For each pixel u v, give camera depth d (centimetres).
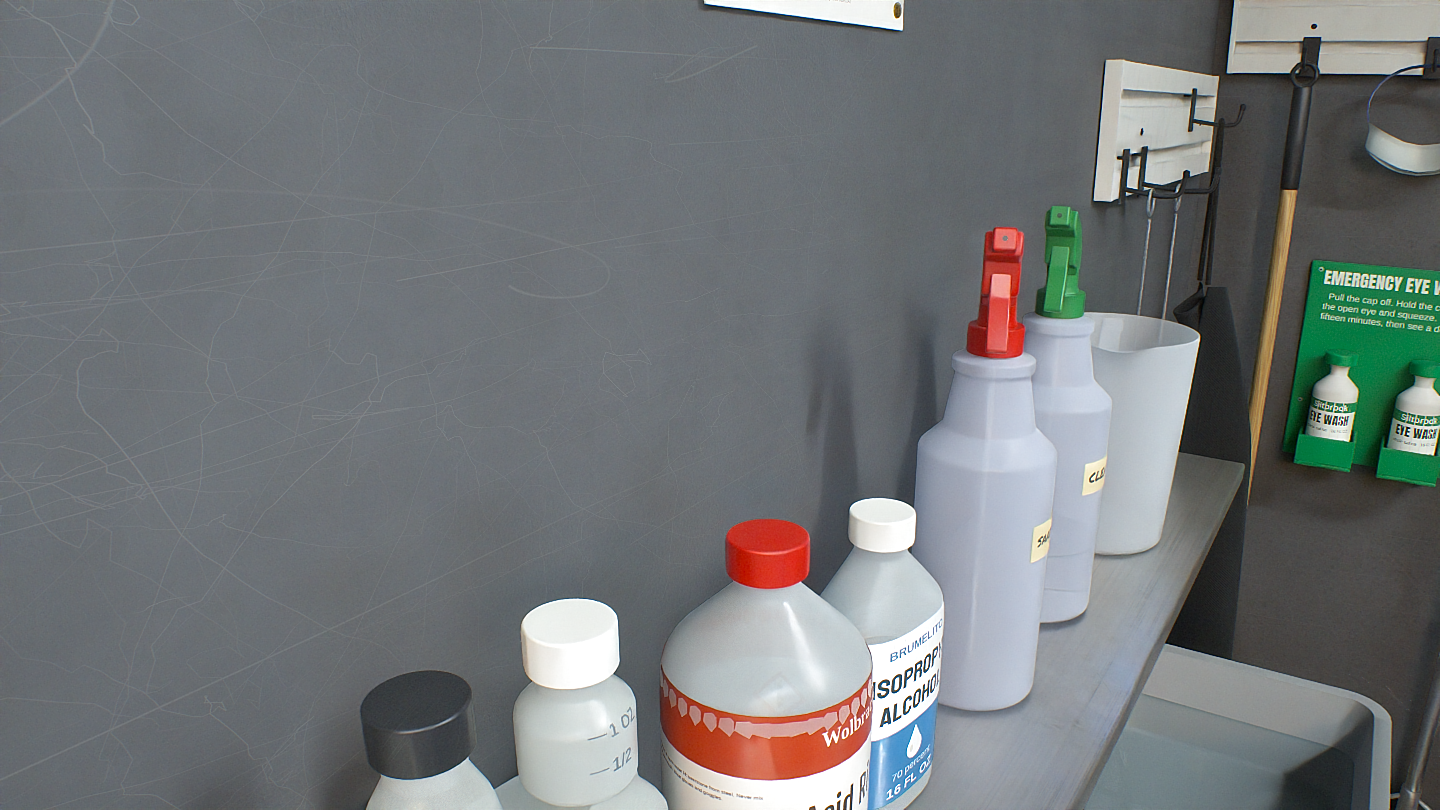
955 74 74.0
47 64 25.0
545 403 43.1
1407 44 146.4
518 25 38.3
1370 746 97.3
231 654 32.4
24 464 26.2
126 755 29.8
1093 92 105.6
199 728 31.8
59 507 27.2
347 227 33.5
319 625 35.2
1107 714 62.7
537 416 42.8
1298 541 173.9
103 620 28.7
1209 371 148.0
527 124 39.5
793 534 40.4
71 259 26.4
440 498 39.0
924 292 75.6
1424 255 152.6
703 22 47.8
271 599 33.4
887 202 67.8
